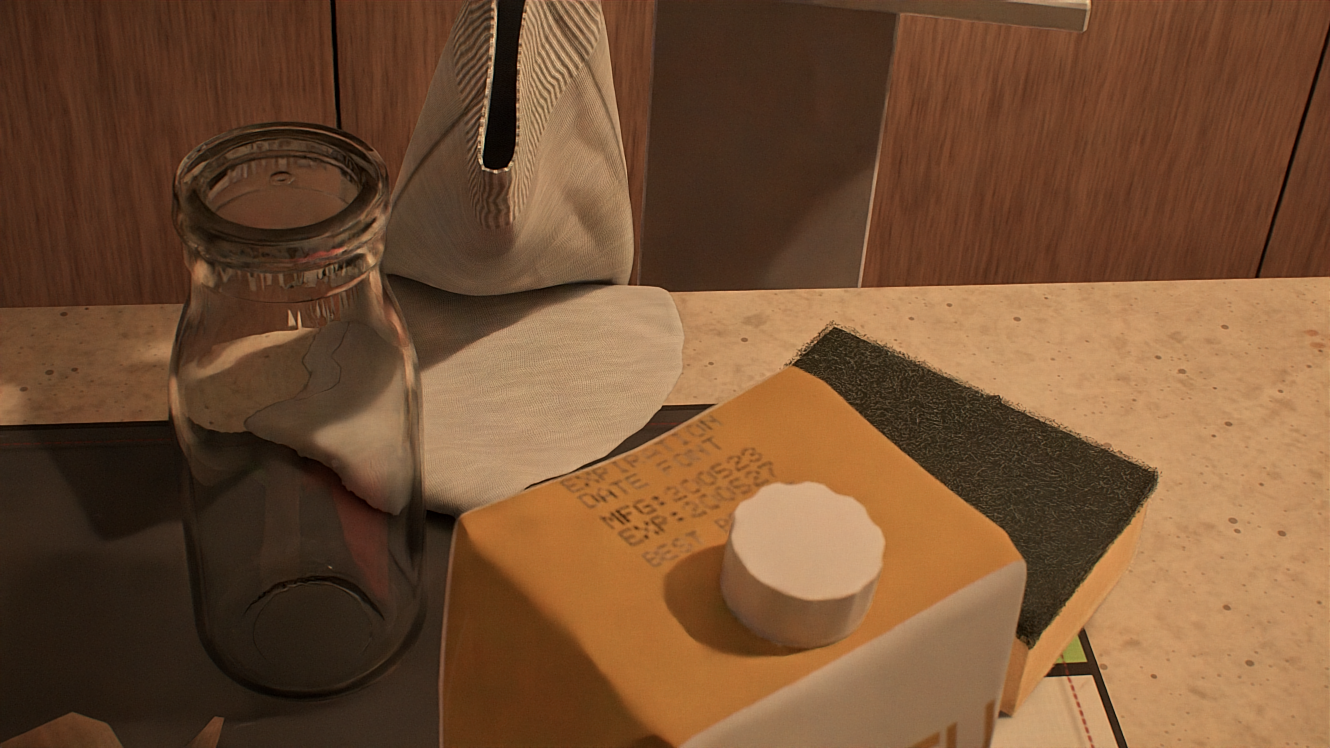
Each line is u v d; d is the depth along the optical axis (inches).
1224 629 21.79
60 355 24.11
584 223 22.94
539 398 23.66
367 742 19.86
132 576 21.36
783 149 34.75
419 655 20.76
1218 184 78.61
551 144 20.93
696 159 35.05
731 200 35.51
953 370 24.88
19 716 19.85
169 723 19.89
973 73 74.14
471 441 22.85
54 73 69.87
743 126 34.55
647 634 10.84
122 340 24.39
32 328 24.46
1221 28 74.14
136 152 72.20
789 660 10.85
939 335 25.39
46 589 21.15
